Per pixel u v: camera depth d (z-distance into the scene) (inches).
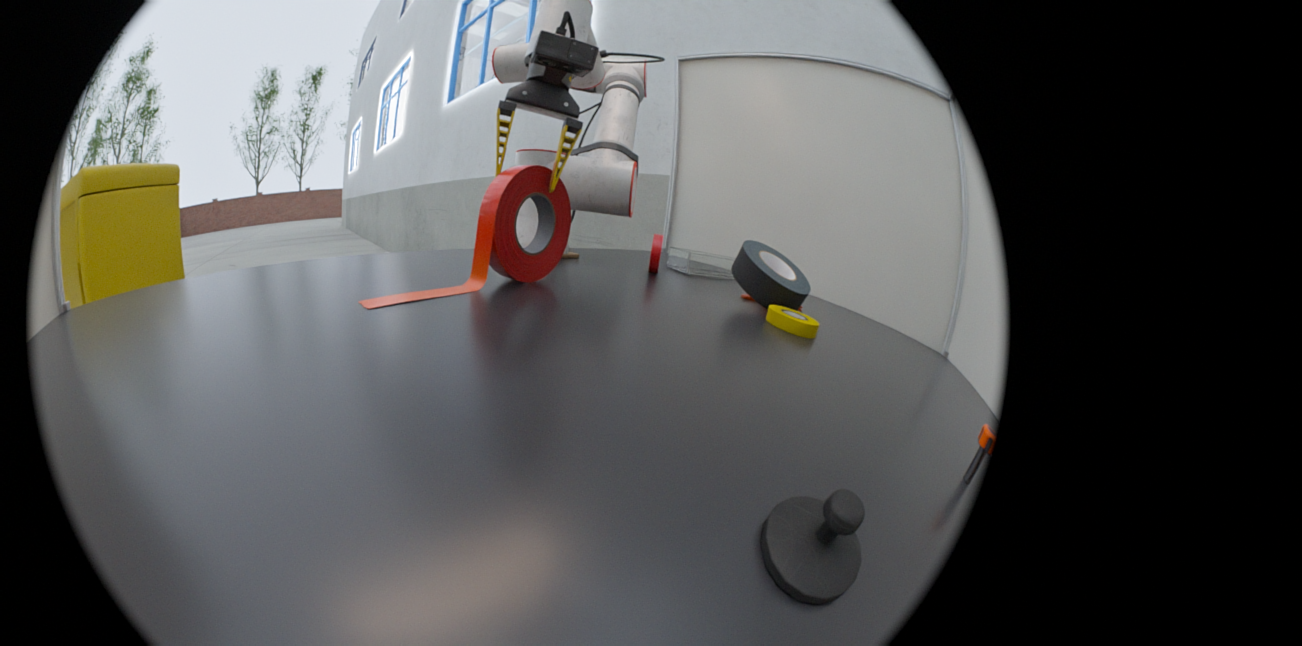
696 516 3.75
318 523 3.16
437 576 2.86
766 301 16.17
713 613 2.19
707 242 40.46
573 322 11.53
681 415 6.32
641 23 48.73
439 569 2.96
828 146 22.30
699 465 4.81
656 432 5.77
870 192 19.18
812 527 2.66
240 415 4.66
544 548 3.39
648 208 61.78
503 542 3.45
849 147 19.79
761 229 33.39
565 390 7.14
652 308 14.30
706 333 11.60
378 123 248.72
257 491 3.27
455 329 10.02
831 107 19.74
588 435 5.66
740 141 32.50
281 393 5.66
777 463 4.58
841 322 17.20
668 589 2.67
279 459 4.00
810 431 5.37
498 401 6.54
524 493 4.29
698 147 37.99
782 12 23.40
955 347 9.48
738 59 27.74
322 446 4.55
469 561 3.13
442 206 142.49
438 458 4.81
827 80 18.38
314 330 8.90
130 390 3.78
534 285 16.39
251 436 4.26
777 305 15.80
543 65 11.70
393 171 206.19
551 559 3.23
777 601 2.01
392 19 213.62
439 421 5.72
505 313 11.86
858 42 13.98
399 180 195.19
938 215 10.68
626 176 21.27
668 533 3.52
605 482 4.54
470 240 124.58
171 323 7.71
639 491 4.34
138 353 5.27
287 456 4.12
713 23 36.18
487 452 5.07
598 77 17.44
